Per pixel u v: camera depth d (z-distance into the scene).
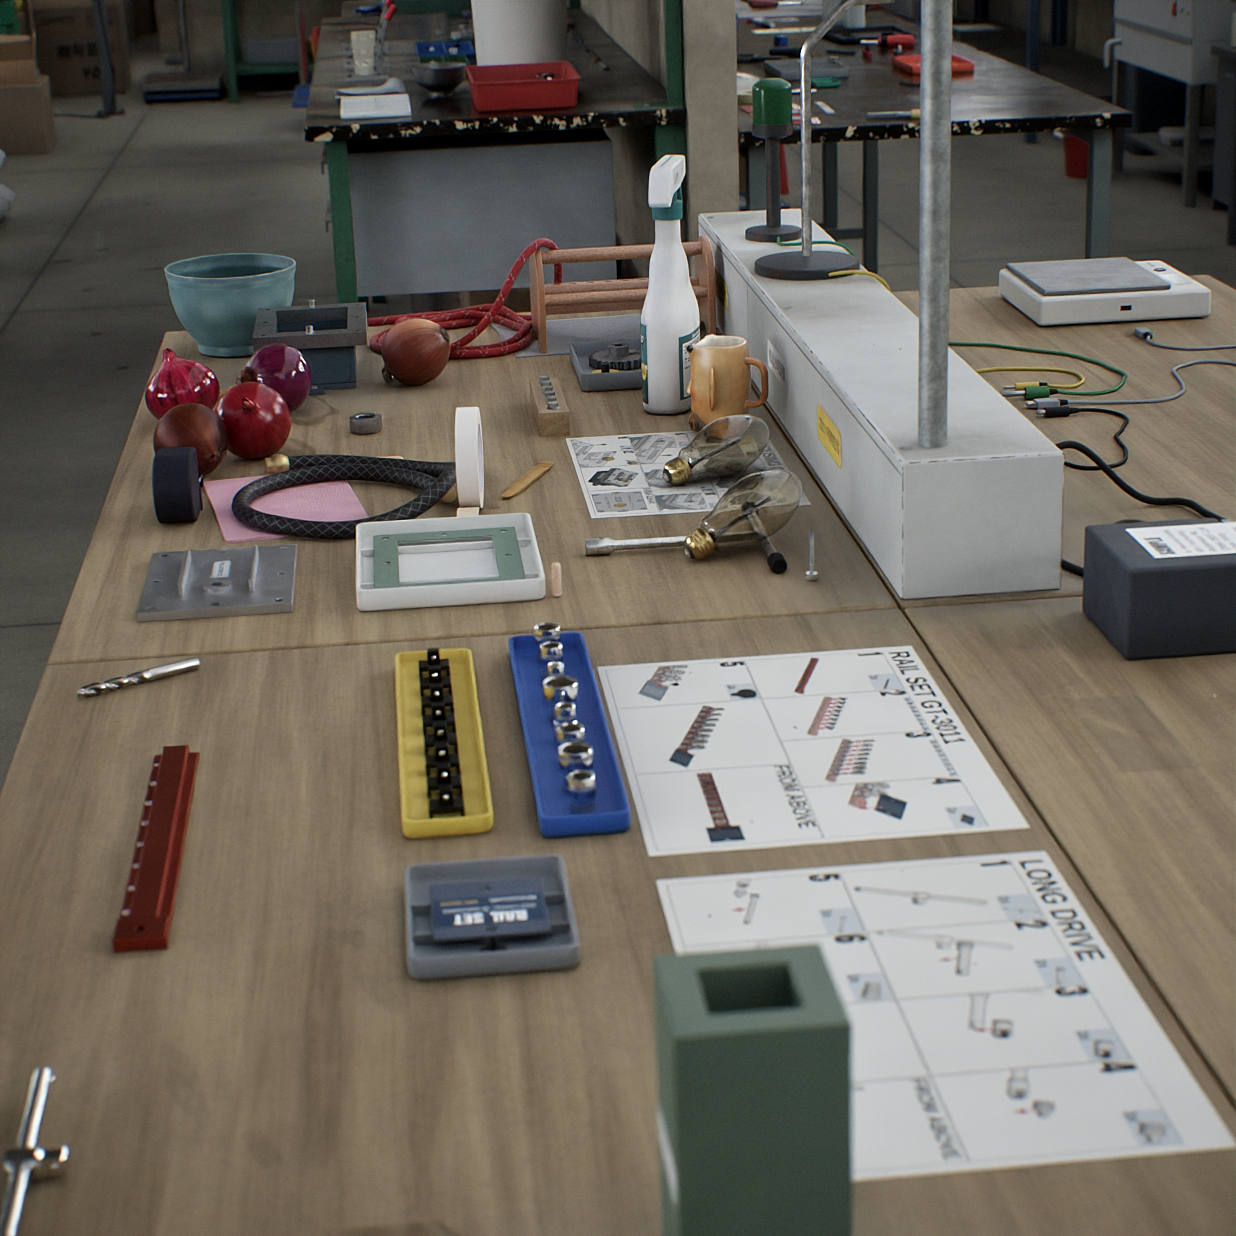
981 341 2.889
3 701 4.097
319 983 1.382
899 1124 1.215
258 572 2.096
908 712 1.749
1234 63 7.917
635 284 2.963
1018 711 1.745
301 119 11.410
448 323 3.052
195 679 1.869
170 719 1.789
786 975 0.975
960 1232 1.124
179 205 9.093
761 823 1.572
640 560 2.117
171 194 9.356
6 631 4.446
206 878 1.522
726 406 2.481
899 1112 1.226
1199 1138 1.193
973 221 8.178
